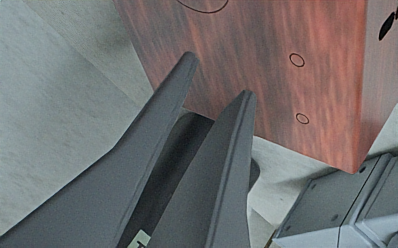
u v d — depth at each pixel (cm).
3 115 33.7
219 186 10.1
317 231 25.2
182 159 28.7
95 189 8.6
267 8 14.2
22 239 7.7
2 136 33.7
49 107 35.3
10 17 34.0
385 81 17.2
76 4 27.7
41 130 35.0
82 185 8.5
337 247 25.6
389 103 19.0
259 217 44.3
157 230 12.5
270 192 35.0
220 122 11.7
